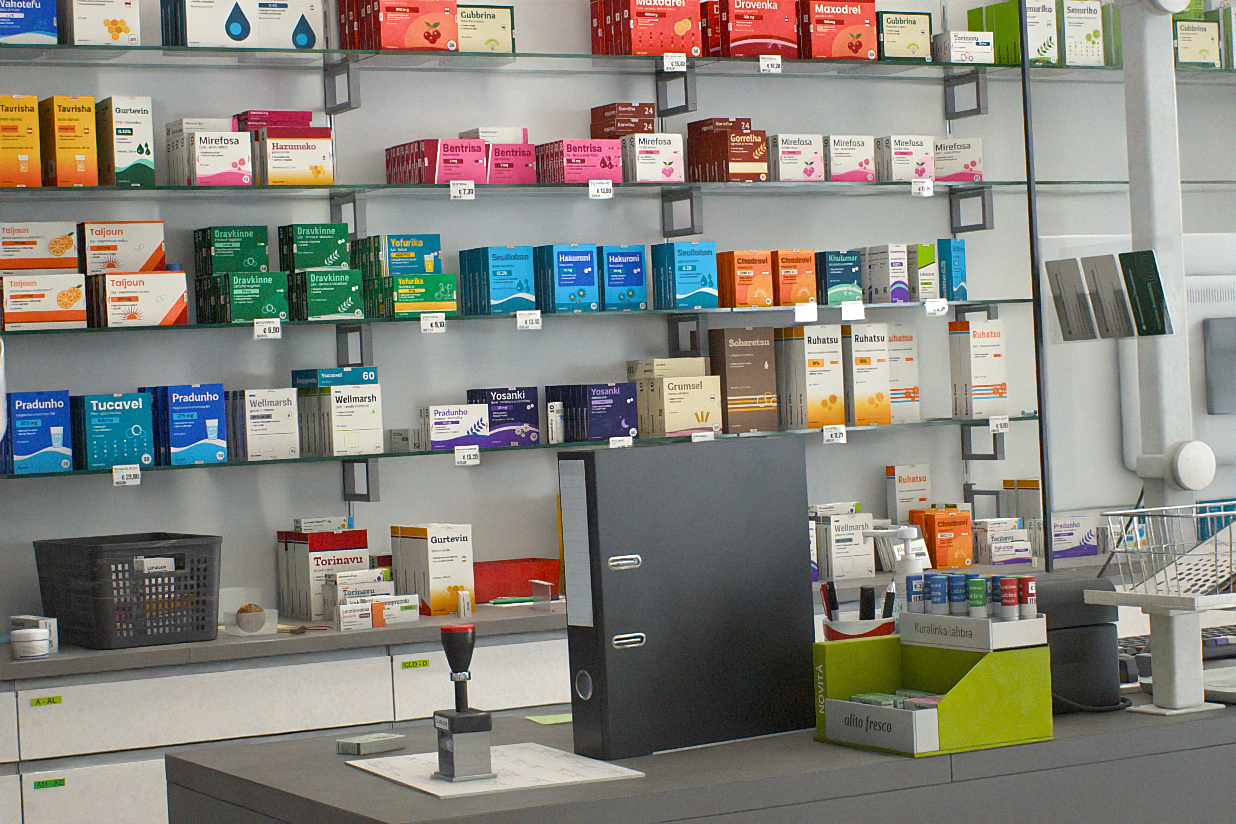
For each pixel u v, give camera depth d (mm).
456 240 4959
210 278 4611
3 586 4542
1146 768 2715
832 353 5094
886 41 5195
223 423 4503
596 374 5094
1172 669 2807
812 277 5076
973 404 5250
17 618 4279
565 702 5017
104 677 4154
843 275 5110
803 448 2807
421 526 4668
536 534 5027
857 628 2928
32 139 4356
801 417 5085
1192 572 2675
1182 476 2778
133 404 4436
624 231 5128
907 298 5170
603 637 2658
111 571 4214
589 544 2662
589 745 2682
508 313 4806
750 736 2758
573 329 5072
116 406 4422
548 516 5040
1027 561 5199
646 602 2687
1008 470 5551
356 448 4616
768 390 5079
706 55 5085
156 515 4674
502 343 5001
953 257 5257
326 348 4832
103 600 4212
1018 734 2631
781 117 5302
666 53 4904
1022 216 5580
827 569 4999
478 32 4866
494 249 4794
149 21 4683
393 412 4893
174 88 4703
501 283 4800
